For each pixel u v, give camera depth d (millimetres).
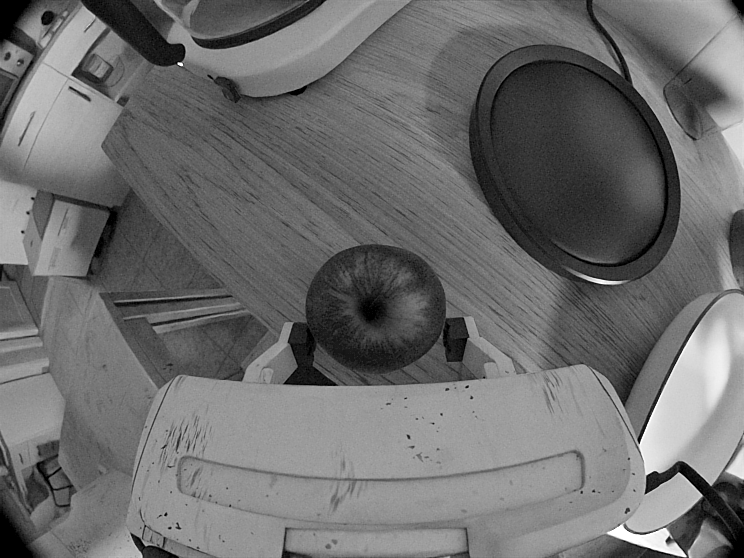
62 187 739
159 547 57
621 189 156
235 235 191
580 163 159
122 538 136
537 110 161
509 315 178
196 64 157
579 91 158
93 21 392
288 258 188
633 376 169
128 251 1183
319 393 108
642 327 169
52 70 388
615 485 59
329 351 133
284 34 148
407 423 96
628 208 156
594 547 971
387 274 125
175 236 196
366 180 185
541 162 161
